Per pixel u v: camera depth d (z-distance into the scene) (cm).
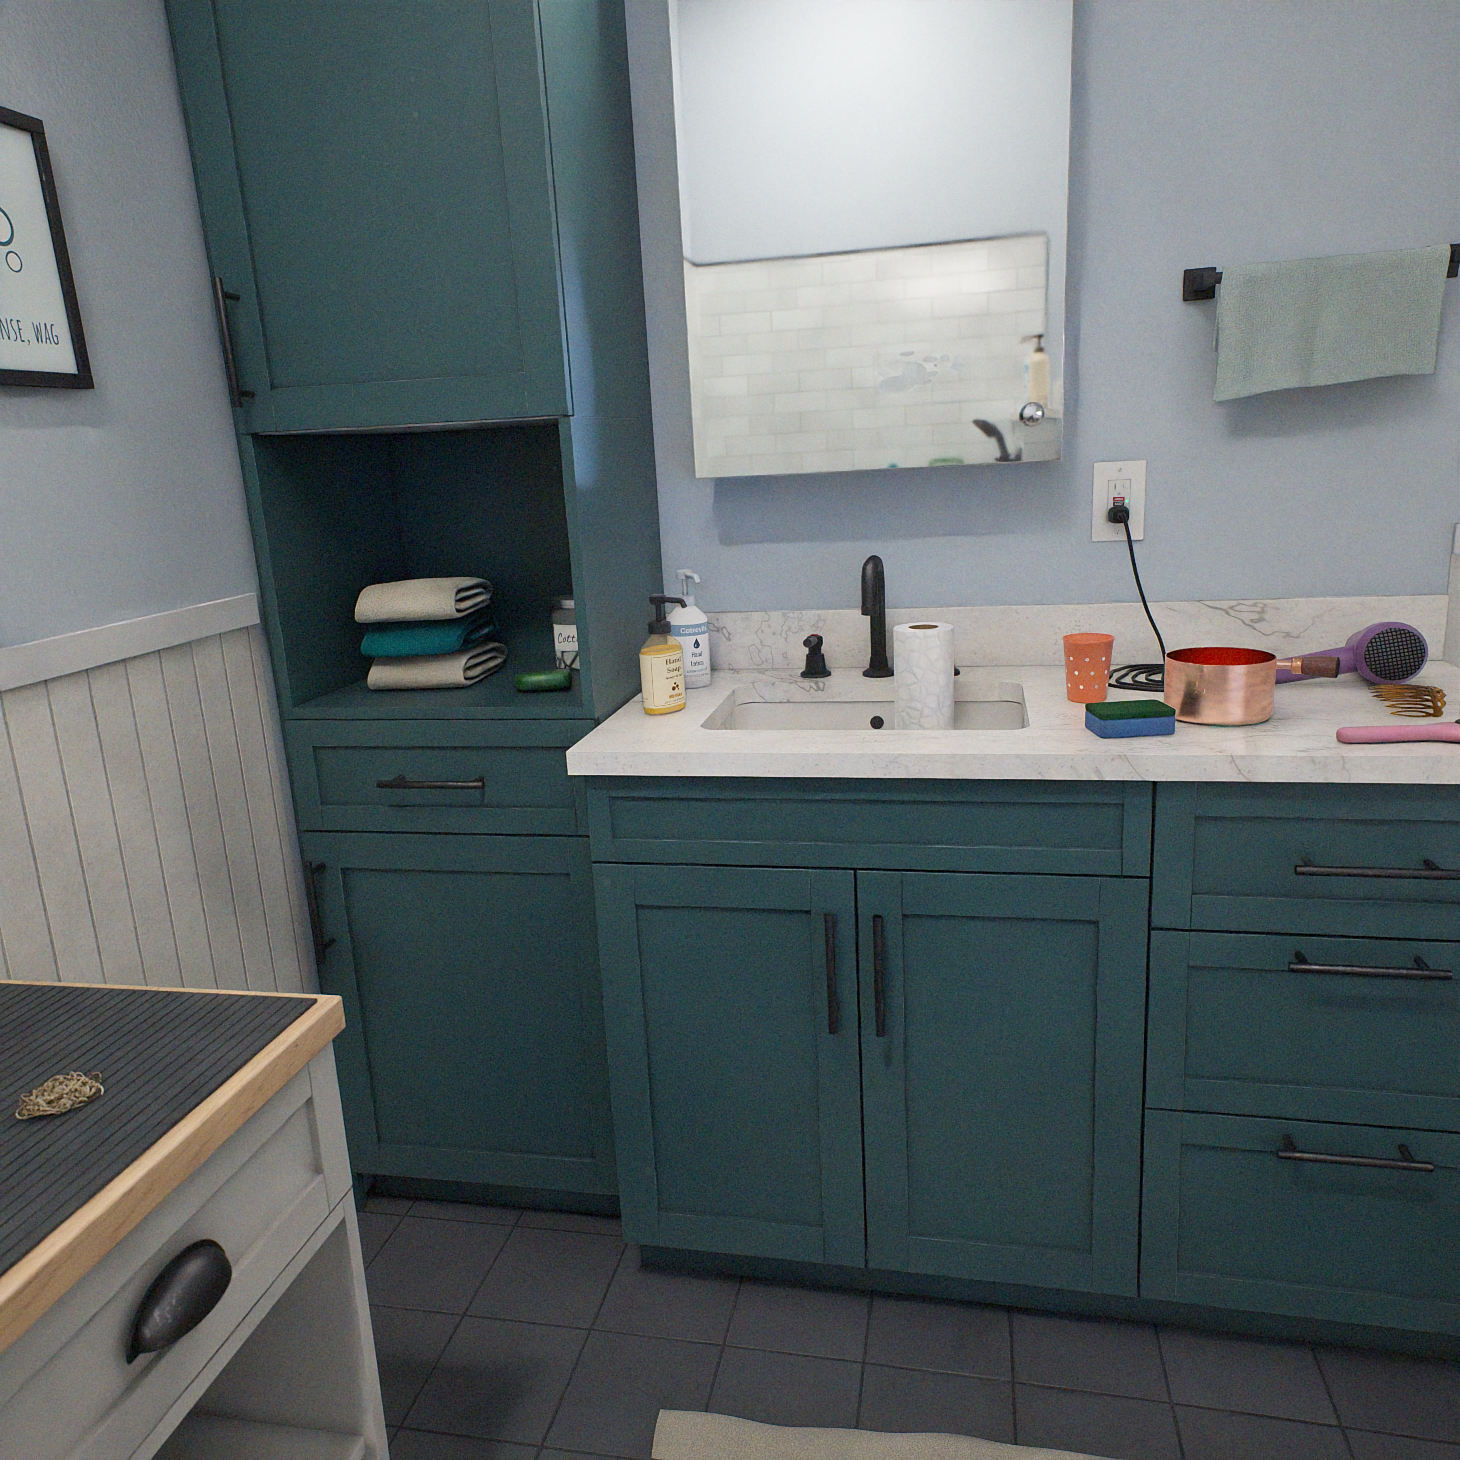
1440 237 164.8
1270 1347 160.3
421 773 173.6
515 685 176.4
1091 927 145.5
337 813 177.6
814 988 154.9
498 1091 185.0
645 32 179.9
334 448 186.4
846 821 148.8
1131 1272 155.3
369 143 151.9
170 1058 92.4
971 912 147.5
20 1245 71.2
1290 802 135.9
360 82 150.3
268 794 174.8
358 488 193.5
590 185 163.1
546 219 148.8
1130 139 169.7
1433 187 163.5
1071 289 176.1
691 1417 152.2
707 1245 168.7
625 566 179.0
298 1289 109.6
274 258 158.5
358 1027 186.7
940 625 167.9
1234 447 176.8
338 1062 189.3
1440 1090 141.4
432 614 178.0
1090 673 160.3
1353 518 175.8
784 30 162.6
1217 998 144.3
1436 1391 152.4
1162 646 176.0
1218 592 182.4
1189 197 169.9
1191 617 182.1
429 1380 162.1
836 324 170.7
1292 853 138.0
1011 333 166.0
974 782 143.2
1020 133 159.6
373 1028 187.1
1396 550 175.7
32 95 133.0
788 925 154.2
